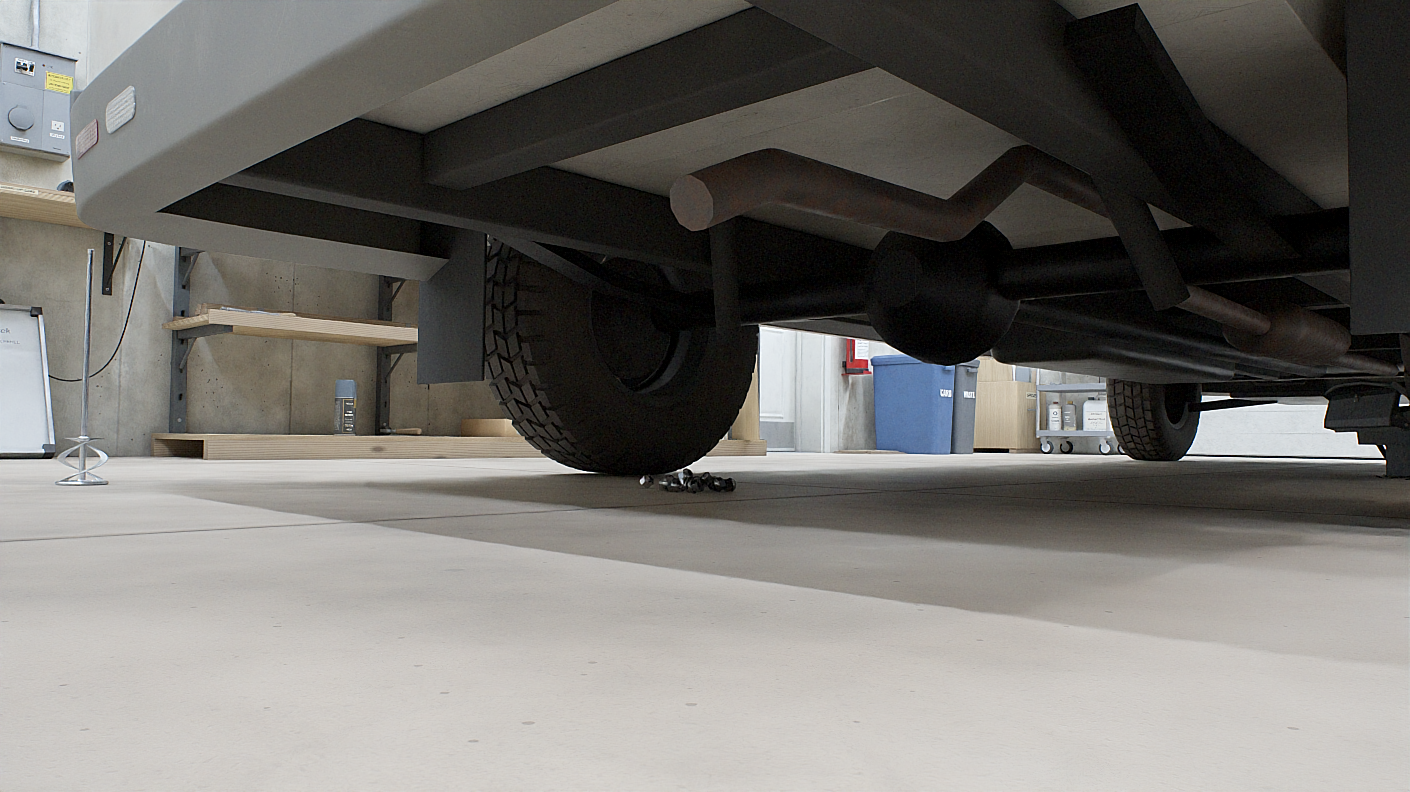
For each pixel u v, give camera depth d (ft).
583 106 4.096
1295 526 3.664
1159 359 9.478
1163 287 4.663
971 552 2.697
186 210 5.879
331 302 13.095
